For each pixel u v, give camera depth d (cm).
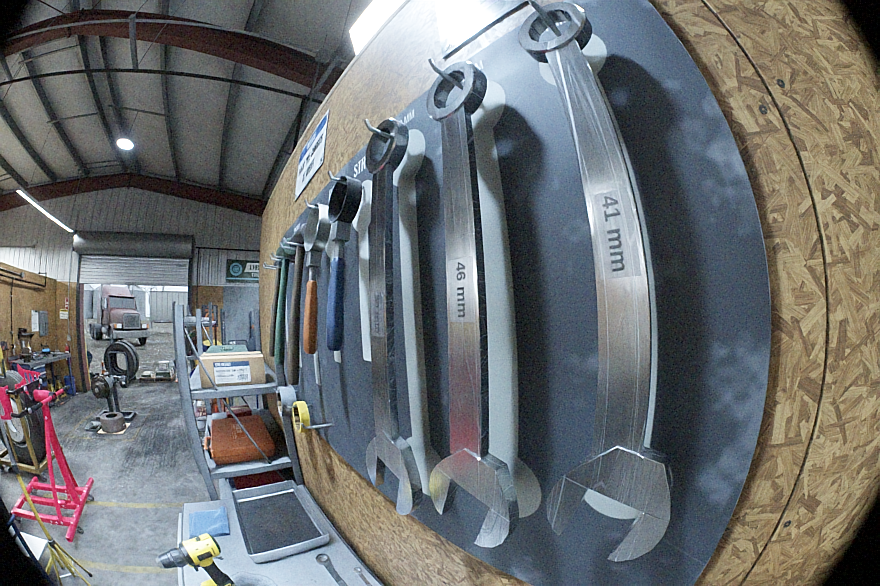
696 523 9.0
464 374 21.2
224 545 44.2
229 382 91.4
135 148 313.1
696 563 7.2
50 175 170.6
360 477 51.5
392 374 29.7
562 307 20.4
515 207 23.8
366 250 44.0
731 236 10.9
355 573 47.3
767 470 6.8
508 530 15.9
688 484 10.8
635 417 11.6
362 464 46.1
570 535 16.7
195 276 487.2
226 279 536.8
